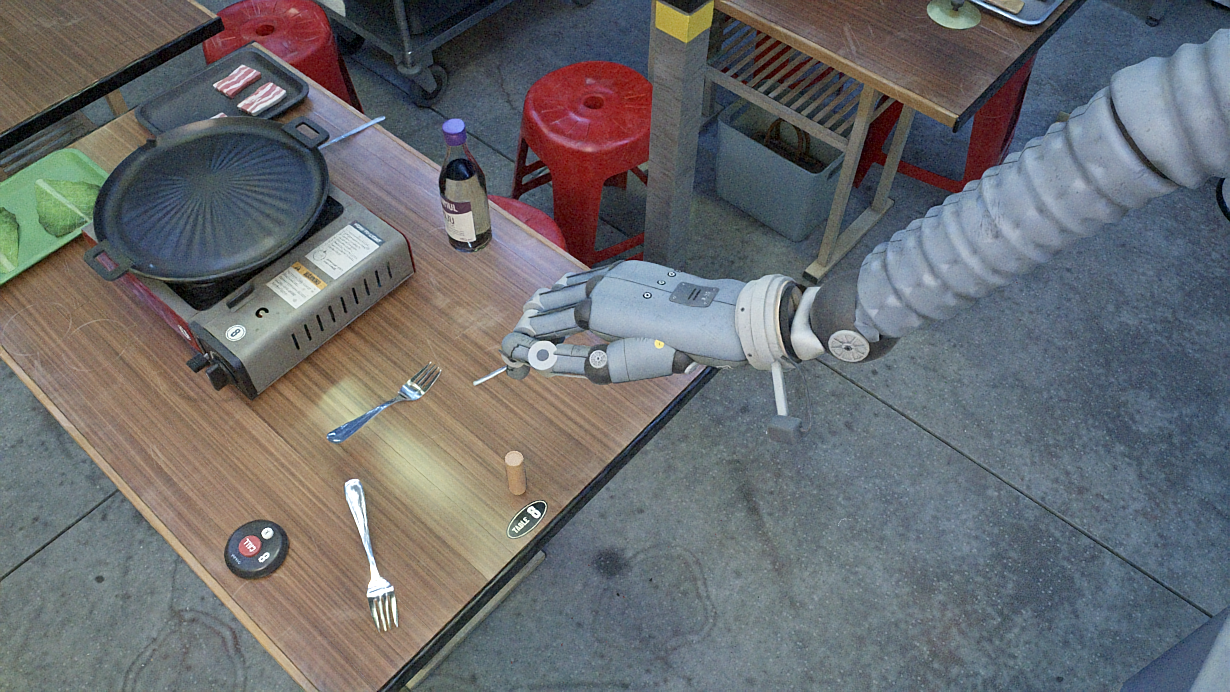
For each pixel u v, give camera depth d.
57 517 1.954
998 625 1.838
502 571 1.114
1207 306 2.318
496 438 1.220
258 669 1.775
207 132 1.378
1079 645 1.814
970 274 0.726
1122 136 0.620
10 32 1.721
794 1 1.791
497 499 1.169
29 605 1.841
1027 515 1.978
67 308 1.339
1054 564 1.914
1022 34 1.740
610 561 1.911
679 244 1.800
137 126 1.568
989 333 2.262
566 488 1.179
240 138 1.361
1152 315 2.299
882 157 2.441
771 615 1.847
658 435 2.087
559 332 0.932
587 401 1.255
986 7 1.755
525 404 1.251
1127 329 2.273
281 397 1.254
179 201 1.261
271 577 1.105
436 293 1.361
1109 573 1.902
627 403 1.253
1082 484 2.022
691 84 1.496
